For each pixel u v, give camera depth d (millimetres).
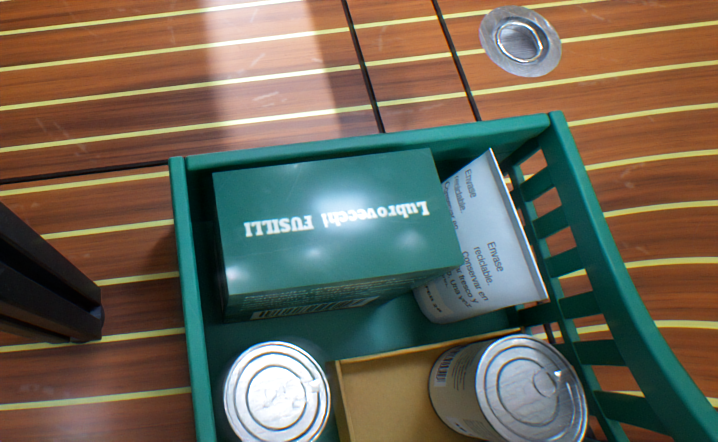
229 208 388
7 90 680
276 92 660
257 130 639
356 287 399
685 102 626
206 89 666
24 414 520
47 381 533
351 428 449
